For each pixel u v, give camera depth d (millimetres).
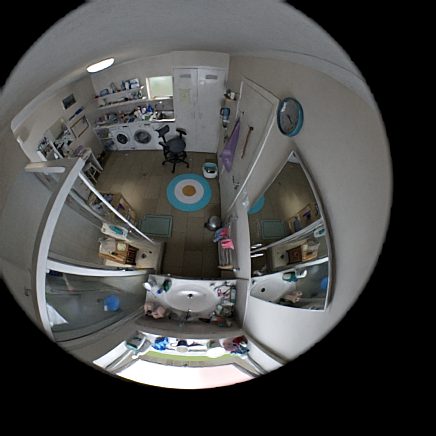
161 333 488
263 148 855
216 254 1882
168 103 2857
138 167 3047
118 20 98
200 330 568
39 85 215
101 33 138
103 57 568
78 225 1224
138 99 2572
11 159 295
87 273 402
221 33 321
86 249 1300
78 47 150
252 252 808
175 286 1022
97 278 1369
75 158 420
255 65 716
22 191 451
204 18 162
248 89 1007
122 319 536
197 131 2805
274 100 595
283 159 605
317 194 327
